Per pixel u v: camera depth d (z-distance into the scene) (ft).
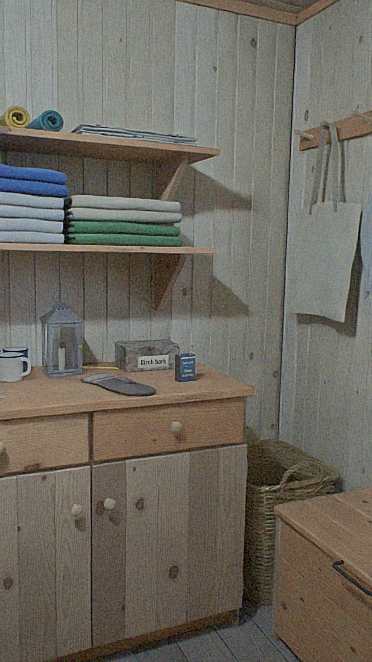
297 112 7.350
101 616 5.400
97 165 6.500
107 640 5.461
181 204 6.984
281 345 8.020
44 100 6.172
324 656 5.190
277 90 7.313
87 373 6.181
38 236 5.462
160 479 5.461
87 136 5.478
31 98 6.133
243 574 6.662
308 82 7.144
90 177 6.486
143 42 6.526
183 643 5.892
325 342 7.009
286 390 7.828
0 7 5.895
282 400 7.969
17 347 6.236
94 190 6.525
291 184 7.566
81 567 5.248
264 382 7.837
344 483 6.811
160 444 5.411
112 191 6.612
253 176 7.349
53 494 5.043
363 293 6.360
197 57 6.821
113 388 5.387
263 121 7.290
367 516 5.613
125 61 6.471
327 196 6.865
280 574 5.813
